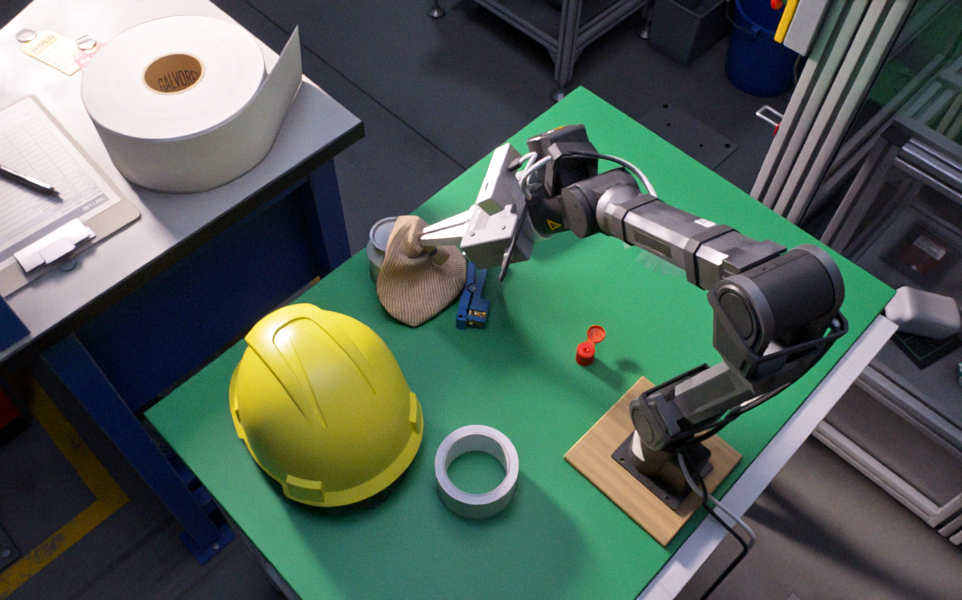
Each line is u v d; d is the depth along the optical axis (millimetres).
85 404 1207
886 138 1341
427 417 1074
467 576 963
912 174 1345
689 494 1008
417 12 2770
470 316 1137
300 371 917
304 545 981
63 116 1223
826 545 1794
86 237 1087
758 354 666
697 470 943
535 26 2418
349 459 928
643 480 1012
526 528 995
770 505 1842
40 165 1164
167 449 1590
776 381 701
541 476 1031
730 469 1027
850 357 1132
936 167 1308
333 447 915
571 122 1370
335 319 981
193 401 1084
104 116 1076
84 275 1066
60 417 1945
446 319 1156
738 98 2555
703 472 1019
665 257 773
